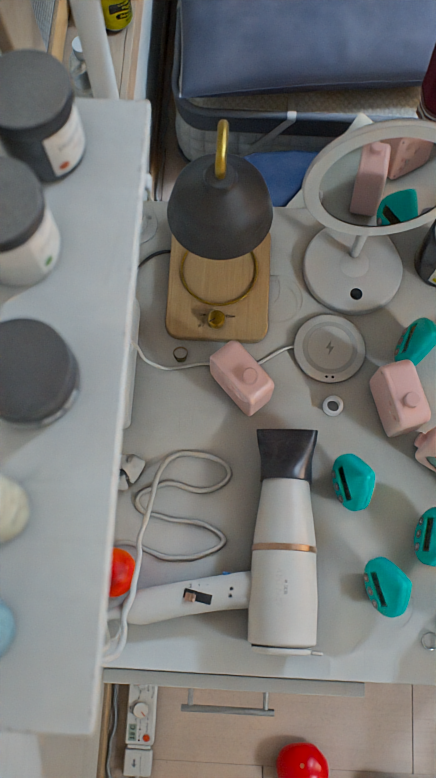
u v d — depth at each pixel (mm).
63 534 463
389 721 1494
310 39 1463
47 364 450
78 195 530
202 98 1608
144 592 817
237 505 874
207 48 1483
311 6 1467
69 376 451
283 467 824
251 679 857
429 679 820
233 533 865
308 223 976
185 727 1493
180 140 1778
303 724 1493
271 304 944
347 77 1508
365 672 822
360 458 828
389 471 884
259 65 1475
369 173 740
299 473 824
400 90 1595
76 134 506
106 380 491
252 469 886
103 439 480
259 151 1736
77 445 479
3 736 757
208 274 939
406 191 767
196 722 1495
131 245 518
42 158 499
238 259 944
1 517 406
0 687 439
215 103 1610
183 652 829
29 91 467
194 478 883
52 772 1007
